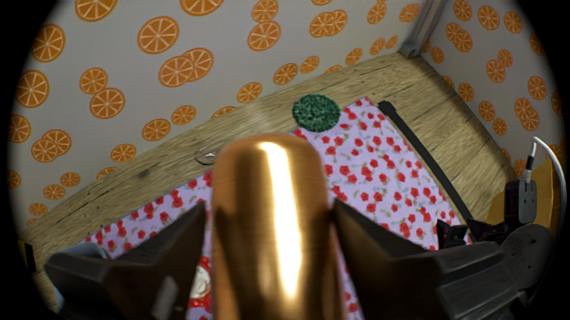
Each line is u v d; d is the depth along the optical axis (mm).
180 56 351
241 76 469
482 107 572
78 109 292
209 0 296
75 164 364
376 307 79
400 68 653
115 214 409
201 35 342
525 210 168
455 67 601
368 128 539
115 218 405
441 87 640
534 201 171
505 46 407
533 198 171
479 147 552
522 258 121
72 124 302
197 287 275
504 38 398
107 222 399
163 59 336
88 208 405
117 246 381
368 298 86
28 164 270
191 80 406
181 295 84
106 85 301
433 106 597
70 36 199
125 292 50
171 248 80
